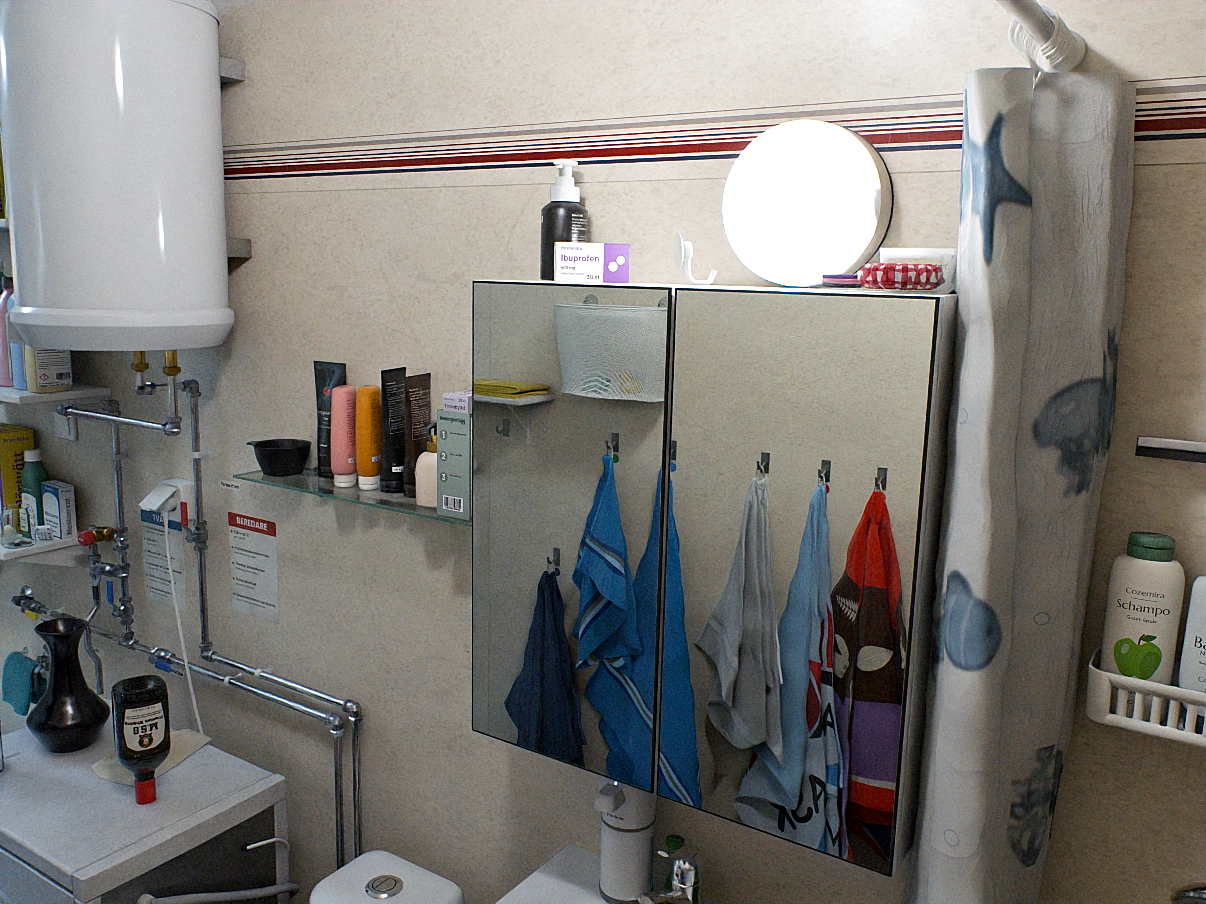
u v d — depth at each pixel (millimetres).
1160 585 1047
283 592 1965
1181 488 1090
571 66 1444
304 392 1854
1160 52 1047
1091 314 1009
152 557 2198
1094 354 1015
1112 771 1168
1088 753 1180
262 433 1936
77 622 2014
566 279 1322
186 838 1726
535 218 1514
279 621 1984
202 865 1770
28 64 1571
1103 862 1187
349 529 1836
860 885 1365
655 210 1400
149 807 1790
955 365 1046
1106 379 1040
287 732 2018
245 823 1840
